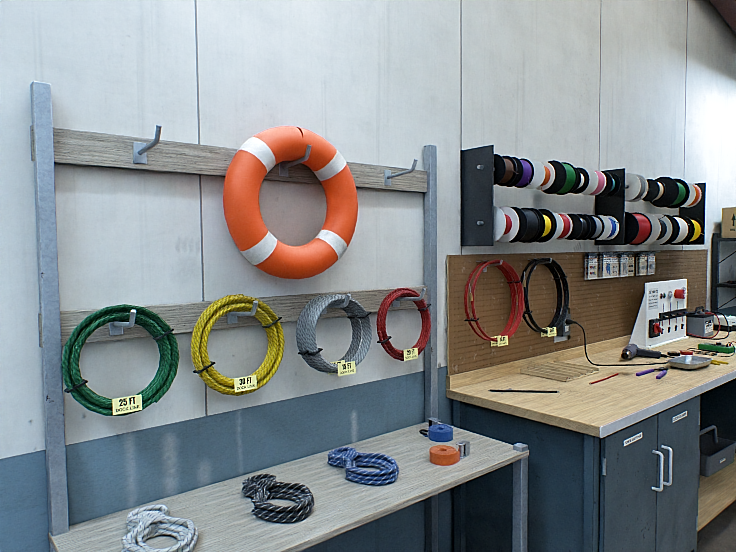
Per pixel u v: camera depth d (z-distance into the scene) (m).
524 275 2.711
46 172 1.428
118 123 1.582
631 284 3.564
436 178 2.346
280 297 1.905
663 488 2.335
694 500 2.558
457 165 2.501
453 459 1.925
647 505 2.242
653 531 2.287
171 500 1.672
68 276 1.514
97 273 1.560
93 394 1.475
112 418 1.599
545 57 2.907
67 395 1.522
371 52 2.162
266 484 1.662
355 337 2.047
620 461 2.080
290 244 1.958
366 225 2.176
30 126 1.429
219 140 1.777
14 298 1.436
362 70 2.136
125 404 1.511
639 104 3.595
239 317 1.810
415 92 2.319
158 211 1.662
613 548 2.069
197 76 1.722
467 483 2.497
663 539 2.353
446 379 2.491
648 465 2.235
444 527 2.525
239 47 1.809
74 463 1.536
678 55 3.945
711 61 4.333
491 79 2.632
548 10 2.910
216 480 1.807
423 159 2.363
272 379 1.931
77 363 1.454
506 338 2.572
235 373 1.841
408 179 2.270
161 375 1.586
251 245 1.706
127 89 1.594
